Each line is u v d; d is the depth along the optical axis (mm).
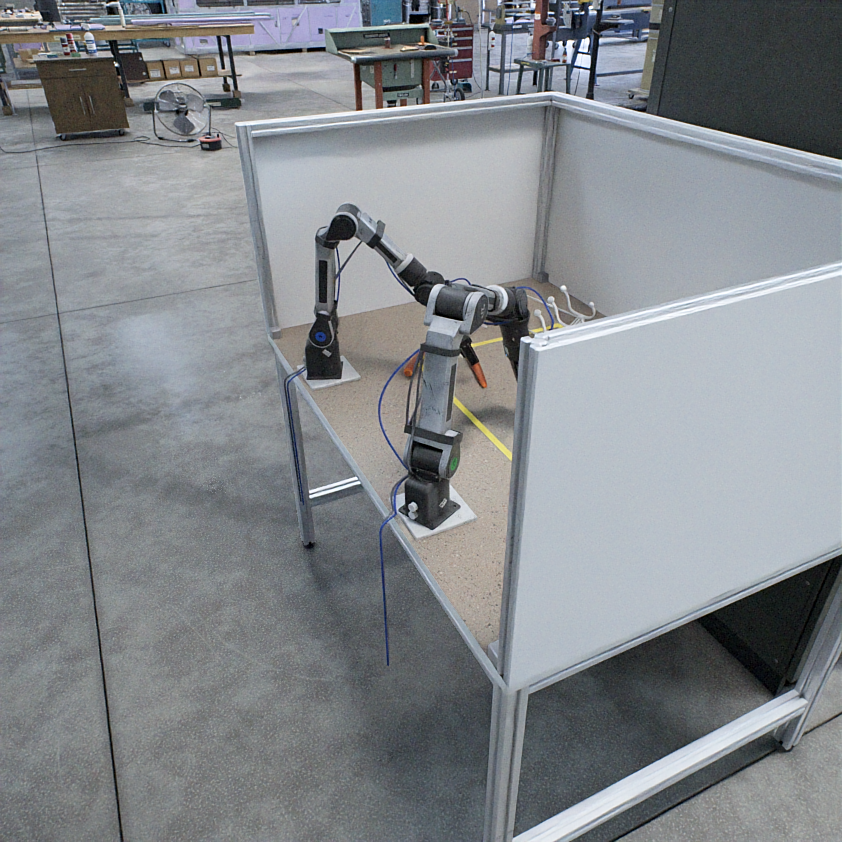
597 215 2062
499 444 1588
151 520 2643
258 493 2768
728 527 1112
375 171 1978
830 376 1022
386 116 1892
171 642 2174
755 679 2048
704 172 1678
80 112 7858
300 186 1907
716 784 1796
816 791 1781
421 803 1758
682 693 2010
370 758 1856
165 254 4983
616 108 1872
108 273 4692
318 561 2454
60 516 2668
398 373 1862
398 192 2039
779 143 1562
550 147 2159
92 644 2173
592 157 2020
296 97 10293
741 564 1193
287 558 2468
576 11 14461
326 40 7212
